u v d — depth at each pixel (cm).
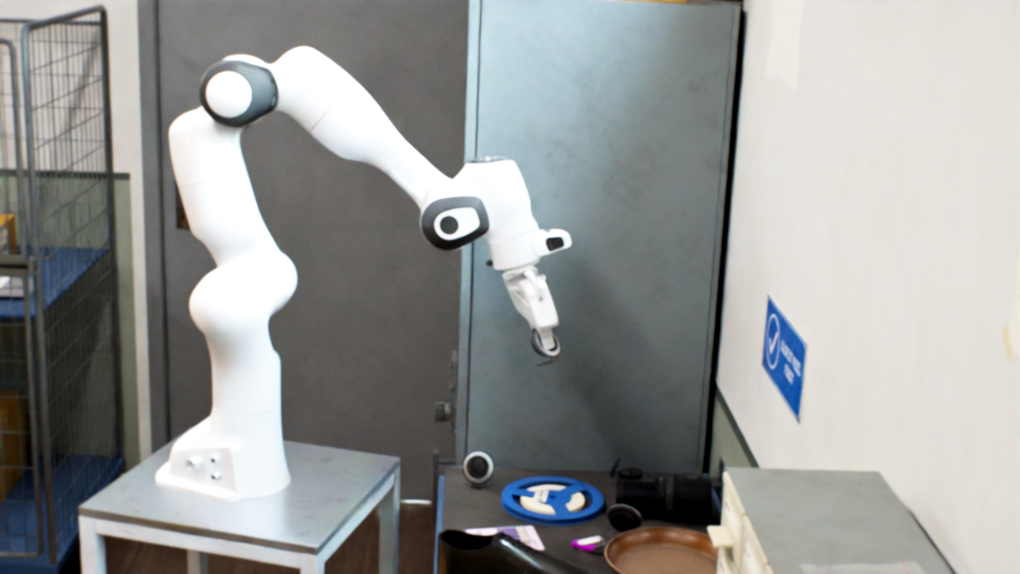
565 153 241.8
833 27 180.9
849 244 170.5
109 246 434.5
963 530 129.4
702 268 248.0
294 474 234.7
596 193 243.8
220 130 214.8
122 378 446.3
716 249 247.1
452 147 428.8
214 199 214.1
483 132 240.4
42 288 382.2
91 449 452.7
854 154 169.5
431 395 450.7
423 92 424.0
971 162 130.2
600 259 247.1
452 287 441.0
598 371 252.8
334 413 451.5
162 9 415.4
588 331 250.7
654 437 256.6
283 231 434.7
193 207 215.3
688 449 257.4
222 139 214.6
